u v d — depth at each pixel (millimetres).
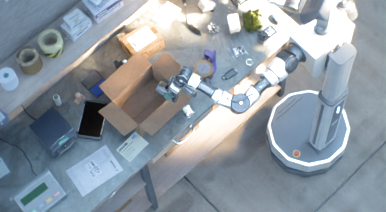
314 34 3916
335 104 4259
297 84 5344
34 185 4060
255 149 5151
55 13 3935
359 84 5324
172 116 4092
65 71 4402
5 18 3657
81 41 3914
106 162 4180
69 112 4325
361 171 5051
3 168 4195
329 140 4789
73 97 4364
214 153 5152
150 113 4295
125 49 4440
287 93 5318
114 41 4509
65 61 3868
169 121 4275
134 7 3987
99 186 4129
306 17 3743
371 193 4983
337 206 4956
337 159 4975
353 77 5349
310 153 4841
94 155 4204
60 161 4200
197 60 4431
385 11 5568
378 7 5585
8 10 3632
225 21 4535
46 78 3831
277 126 4930
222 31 4507
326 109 4317
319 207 4968
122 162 4182
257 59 4417
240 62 4414
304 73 5378
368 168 5057
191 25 4515
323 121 4461
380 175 5033
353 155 5101
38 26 3903
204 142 5028
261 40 4412
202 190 5044
